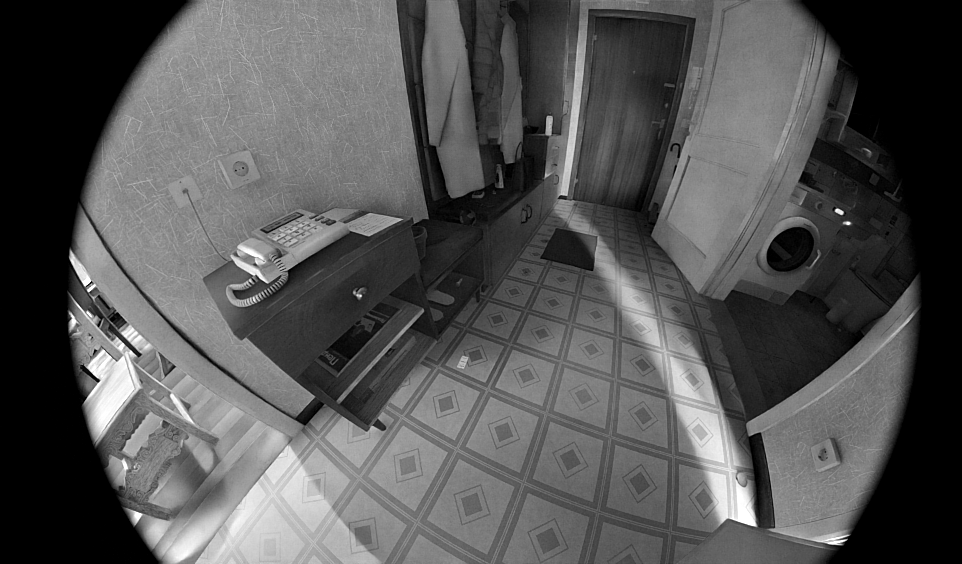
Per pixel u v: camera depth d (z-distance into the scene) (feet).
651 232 6.598
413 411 2.552
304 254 1.224
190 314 1.126
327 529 1.505
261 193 1.454
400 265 1.796
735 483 1.614
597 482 1.915
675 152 6.187
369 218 1.762
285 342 1.052
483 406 2.614
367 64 1.812
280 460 1.930
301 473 1.871
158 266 0.857
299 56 1.228
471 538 1.588
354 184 2.282
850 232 2.287
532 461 2.124
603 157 7.409
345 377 1.745
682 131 5.689
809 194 2.335
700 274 4.099
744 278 3.901
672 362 2.956
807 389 1.366
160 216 0.802
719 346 3.096
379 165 2.498
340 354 1.896
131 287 0.680
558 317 3.759
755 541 0.783
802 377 2.370
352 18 1.404
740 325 3.418
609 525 1.598
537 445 2.249
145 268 0.771
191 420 1.687
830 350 2.615
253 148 1.265
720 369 2.769
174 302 1.001
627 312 3.810
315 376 1.733
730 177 3.184
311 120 1.602
